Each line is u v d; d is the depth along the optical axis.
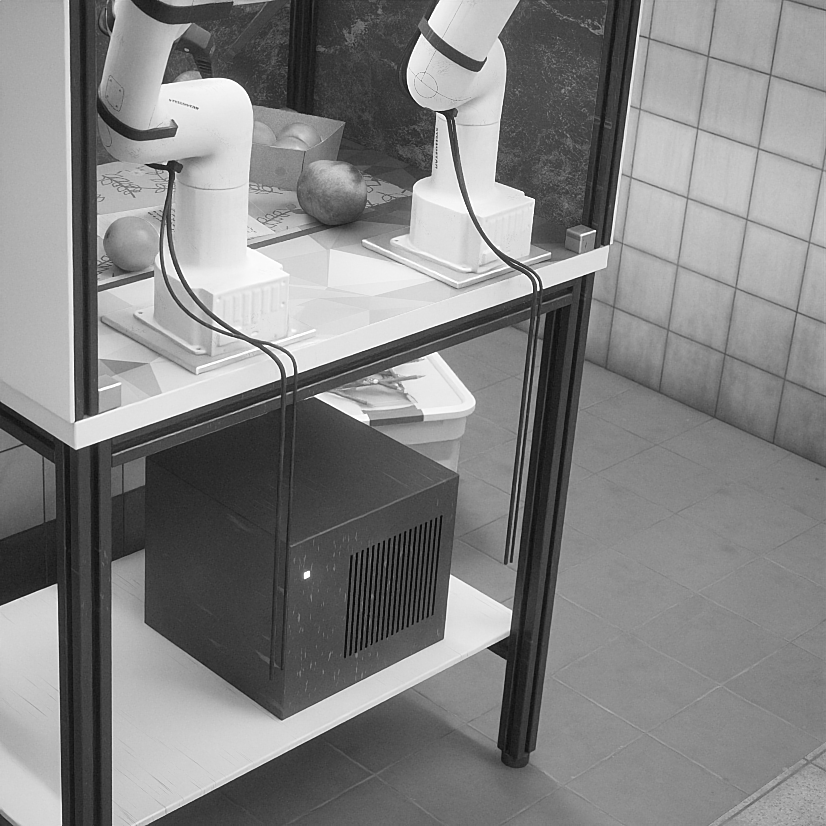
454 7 2.064
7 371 1.909
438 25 2.084
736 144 3.653
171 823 2.594
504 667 2.999
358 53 2.649
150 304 2.105
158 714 2.435
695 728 2.886
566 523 3.438
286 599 2.134
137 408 1.906
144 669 2.524
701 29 3.636
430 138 2.591
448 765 2.757
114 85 1.838
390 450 2.568
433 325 2.205
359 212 2.377
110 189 2.455
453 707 2.890
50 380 1.852
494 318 2.311
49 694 2.457
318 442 2.574
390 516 2.443
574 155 2.407
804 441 3.736
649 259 3.893
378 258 2.305
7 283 1.861
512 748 2.746
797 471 3.694
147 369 1.973
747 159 3.644
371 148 2.685
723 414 3.867
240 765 2.350
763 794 2.749
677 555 3.362
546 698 2.930
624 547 3.374
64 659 2.024
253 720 2.438
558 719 2.882
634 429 3.810
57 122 1.716
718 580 3.293
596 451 3.709
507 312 2.331
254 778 2.697
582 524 3.439
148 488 2.518
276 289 2.014
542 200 2.469
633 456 3.701
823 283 3.597
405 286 2.230
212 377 1.969
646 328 3.952
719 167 3.698
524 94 2.440
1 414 1.983
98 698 2.048
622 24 2.253
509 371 4.021
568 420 2.511
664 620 3.161
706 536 3.432
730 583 3.287
